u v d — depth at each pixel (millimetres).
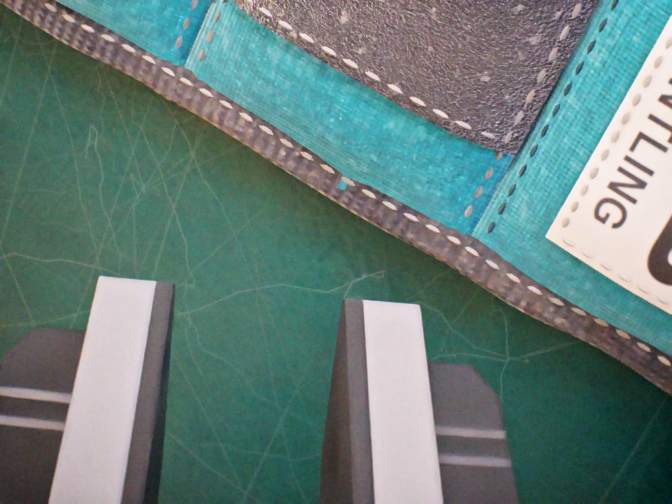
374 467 123
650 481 321
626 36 280
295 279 334
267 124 315
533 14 283
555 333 317
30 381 135
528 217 300
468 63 290
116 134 337
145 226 343
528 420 326
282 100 309
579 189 291
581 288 301
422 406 131
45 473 124
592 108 287
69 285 355
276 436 350
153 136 334
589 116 288
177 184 336
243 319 342
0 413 130
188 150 332
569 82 290
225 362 348
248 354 345
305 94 306
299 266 333
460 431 136
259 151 318
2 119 346
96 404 126
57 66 337
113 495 116
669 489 320
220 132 328
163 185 337
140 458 120
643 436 318
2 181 352
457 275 321
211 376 350
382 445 125
